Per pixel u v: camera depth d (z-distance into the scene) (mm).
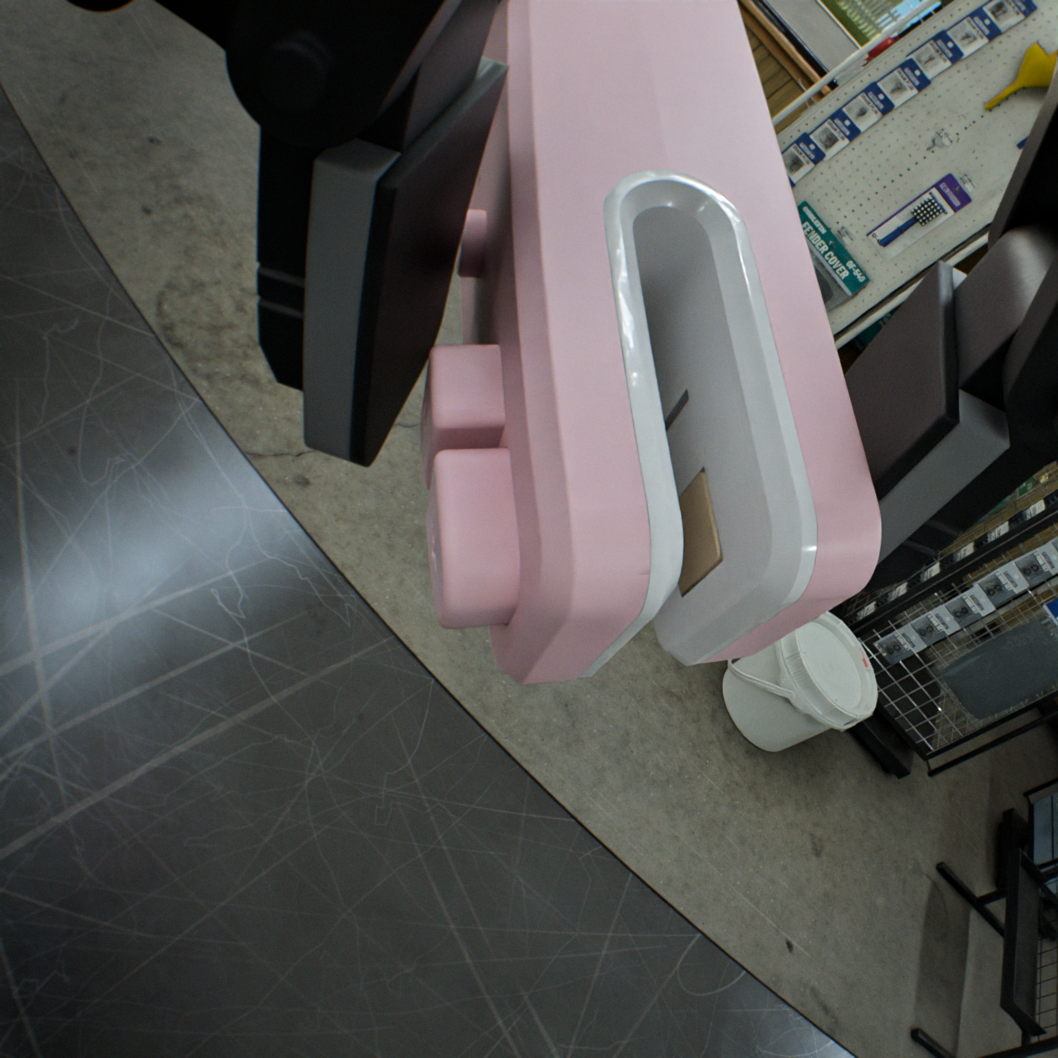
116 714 130
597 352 61
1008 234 67
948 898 2350
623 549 58
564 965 194
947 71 1733
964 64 1717
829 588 71
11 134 140
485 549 62
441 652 1380
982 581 2063
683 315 79
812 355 72
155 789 131
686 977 224
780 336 71
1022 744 3488
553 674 77
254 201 1424
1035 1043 1826
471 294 83
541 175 63
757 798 1901
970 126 1791
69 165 1018
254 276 1355
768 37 2667
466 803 196
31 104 954
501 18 73
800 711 1876
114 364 158
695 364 77
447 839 186
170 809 132
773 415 68
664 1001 212
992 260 68
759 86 81
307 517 1259
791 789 2025
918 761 2642
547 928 196
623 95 70
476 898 184
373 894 162
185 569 158
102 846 116
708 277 73
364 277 53
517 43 68
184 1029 112
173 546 157
